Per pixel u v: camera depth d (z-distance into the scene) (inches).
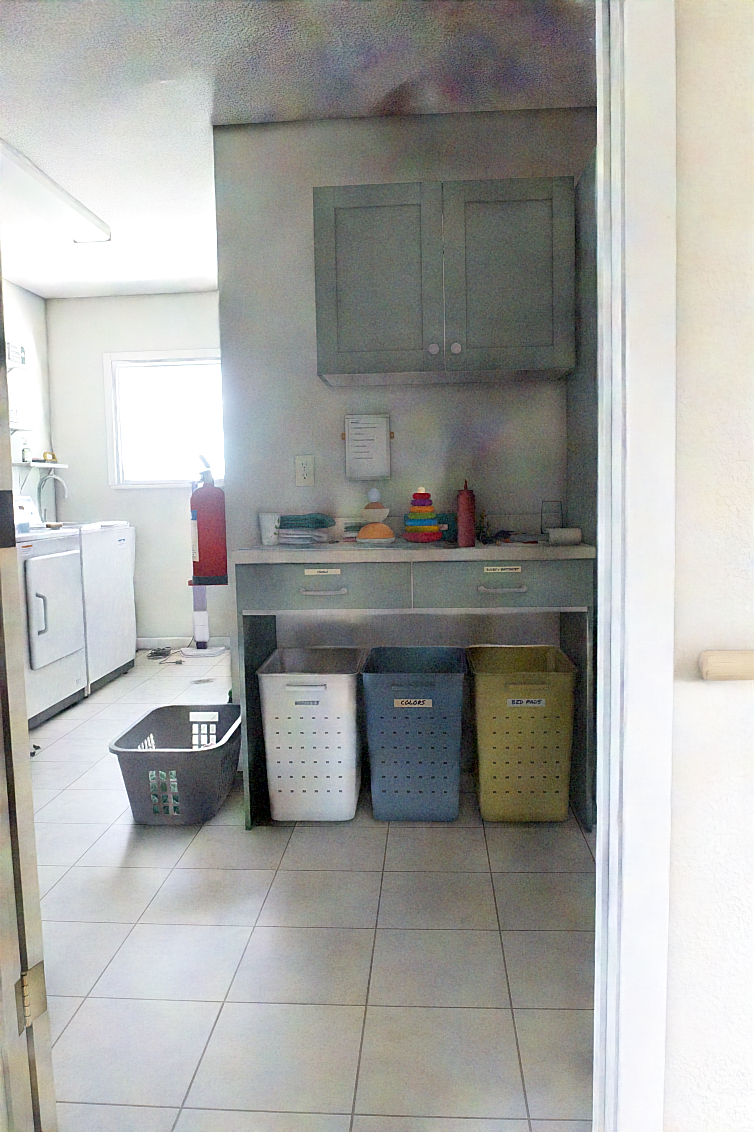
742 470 39.70
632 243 38.55
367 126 115.14
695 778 41.19
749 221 38.65
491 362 105.34
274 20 90.43
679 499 40.03
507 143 114.06
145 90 105.66
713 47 38.05
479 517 118.25
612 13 39.47
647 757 40.67
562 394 116.62
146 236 166.67
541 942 75.39
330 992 68.48
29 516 189.36
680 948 42.02
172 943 76.46
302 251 117.30
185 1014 65.79
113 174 133.56
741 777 41.03
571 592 96.21
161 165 130.48
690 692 40.82
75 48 94.88
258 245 117.64
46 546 150.60
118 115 112.51
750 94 38.13
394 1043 61.85
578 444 107.34
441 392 117.74
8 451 48.82
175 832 101.95
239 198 117.23
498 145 114.17
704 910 41.76
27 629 142.94
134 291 211.85
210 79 103.32
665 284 38.61
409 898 84.27
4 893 47.48
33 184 129.95
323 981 70.07
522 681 100.47
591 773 98.67
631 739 40.64
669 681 40.26
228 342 119.16
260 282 118.09
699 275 39.03
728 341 39.21
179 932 78.40
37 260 181.26
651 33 37.64
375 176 115.68
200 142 122.22
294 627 120.96
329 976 70.79
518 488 118.21
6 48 94.26
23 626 141.54
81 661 164.97
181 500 219.09
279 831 101.75
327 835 100.30
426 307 105.27
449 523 110.45
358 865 92.03
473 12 89.65
